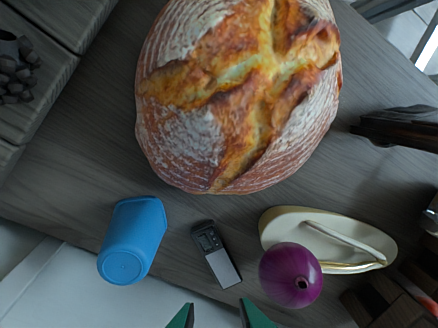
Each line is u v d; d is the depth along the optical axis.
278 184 0.342
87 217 0.320
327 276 0.405
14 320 0.248
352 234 0.369
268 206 0.351
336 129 0.328
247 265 0.377
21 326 0.247
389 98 0.325
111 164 0.304
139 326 0.315
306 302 0.272
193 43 0.185
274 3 0.192
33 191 0.301
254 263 0.378
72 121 0.283
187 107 0.202
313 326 0.436
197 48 0.187
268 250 0.308
